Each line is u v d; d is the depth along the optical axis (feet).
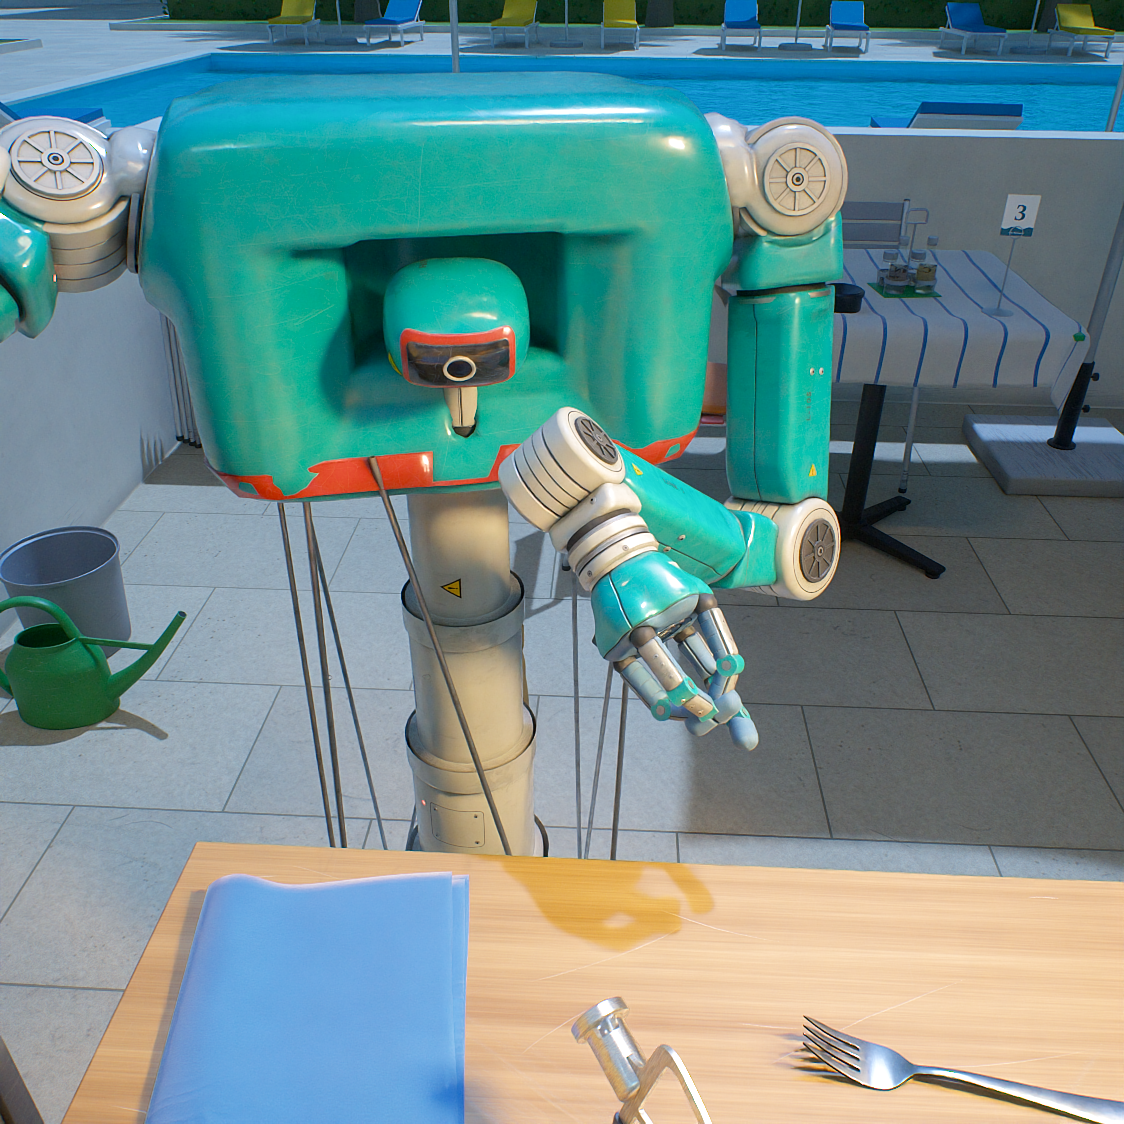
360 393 2.606
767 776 6.771
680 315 2.562
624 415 2.697
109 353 9.648
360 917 2.185
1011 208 7.284
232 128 2.150
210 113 2.178
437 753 3.499
